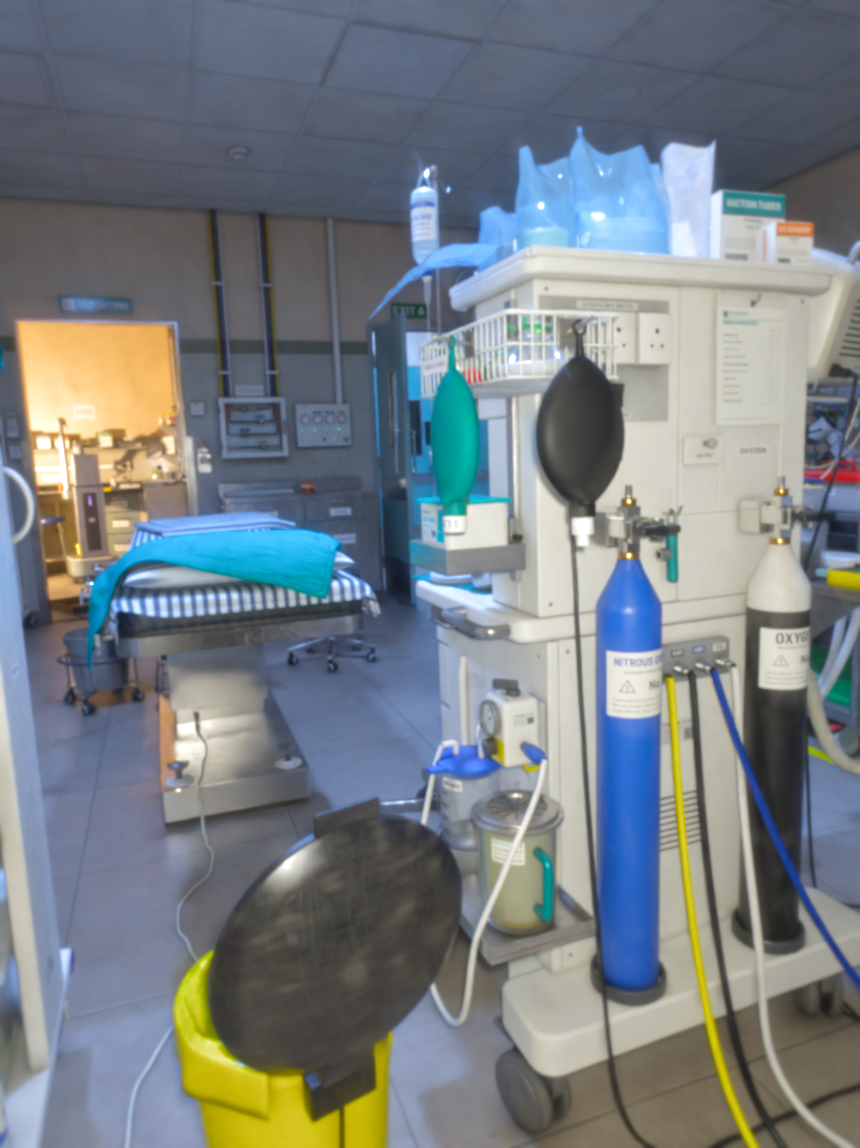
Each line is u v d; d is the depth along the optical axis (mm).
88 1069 1435
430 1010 1555
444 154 4668
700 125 4378
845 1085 1339
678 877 1379
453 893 939
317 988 839
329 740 3060
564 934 1132
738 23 3328
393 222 5985
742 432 1306
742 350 1267
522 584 1247
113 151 4447
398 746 2971
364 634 4860
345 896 838
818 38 3476
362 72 3621
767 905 1331
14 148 4356
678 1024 1246
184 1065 978
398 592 6006
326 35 3306
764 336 1280
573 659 1238
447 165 4848
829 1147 1223
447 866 929
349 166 4806
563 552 1206
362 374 6076
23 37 3238
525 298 1157
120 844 2282
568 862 1285
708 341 1257
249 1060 839
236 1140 981
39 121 4028
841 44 3536
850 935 1378
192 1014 1064
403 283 1188
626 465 1229
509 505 1246
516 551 1169
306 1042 857
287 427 5934
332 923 833
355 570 4207
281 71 3599
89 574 7325
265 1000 814
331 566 1705
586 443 866
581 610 1232
